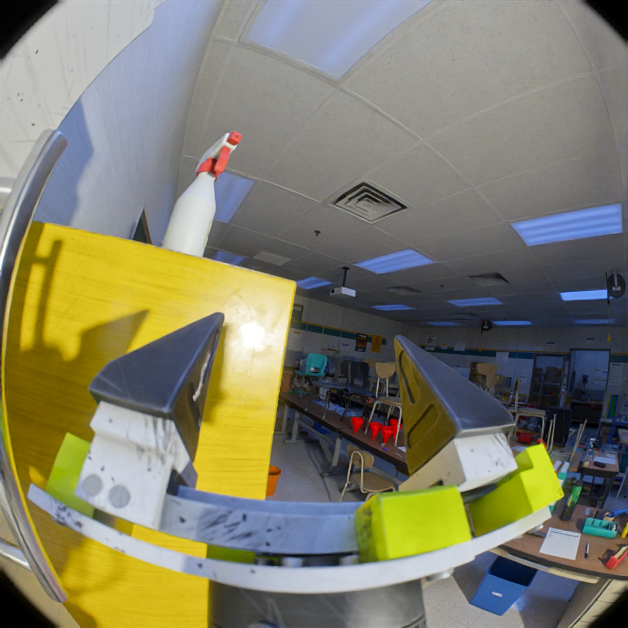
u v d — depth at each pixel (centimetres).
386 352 905.1
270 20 65.6
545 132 90.0
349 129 141.2
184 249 30.5
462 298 484.3
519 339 655.9
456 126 116.4
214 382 22.1
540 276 286.0
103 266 17.3
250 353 23.9
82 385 15.9
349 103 119.1
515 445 232.7
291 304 26.2
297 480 276.8
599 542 40.3
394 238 292.4
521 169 129.2
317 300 773.4
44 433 13.0
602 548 34.9
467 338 820.9
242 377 23.5
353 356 833.9
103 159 49.3
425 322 853.6
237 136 31.9
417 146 143.5
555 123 79.8
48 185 28.2
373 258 366.0
